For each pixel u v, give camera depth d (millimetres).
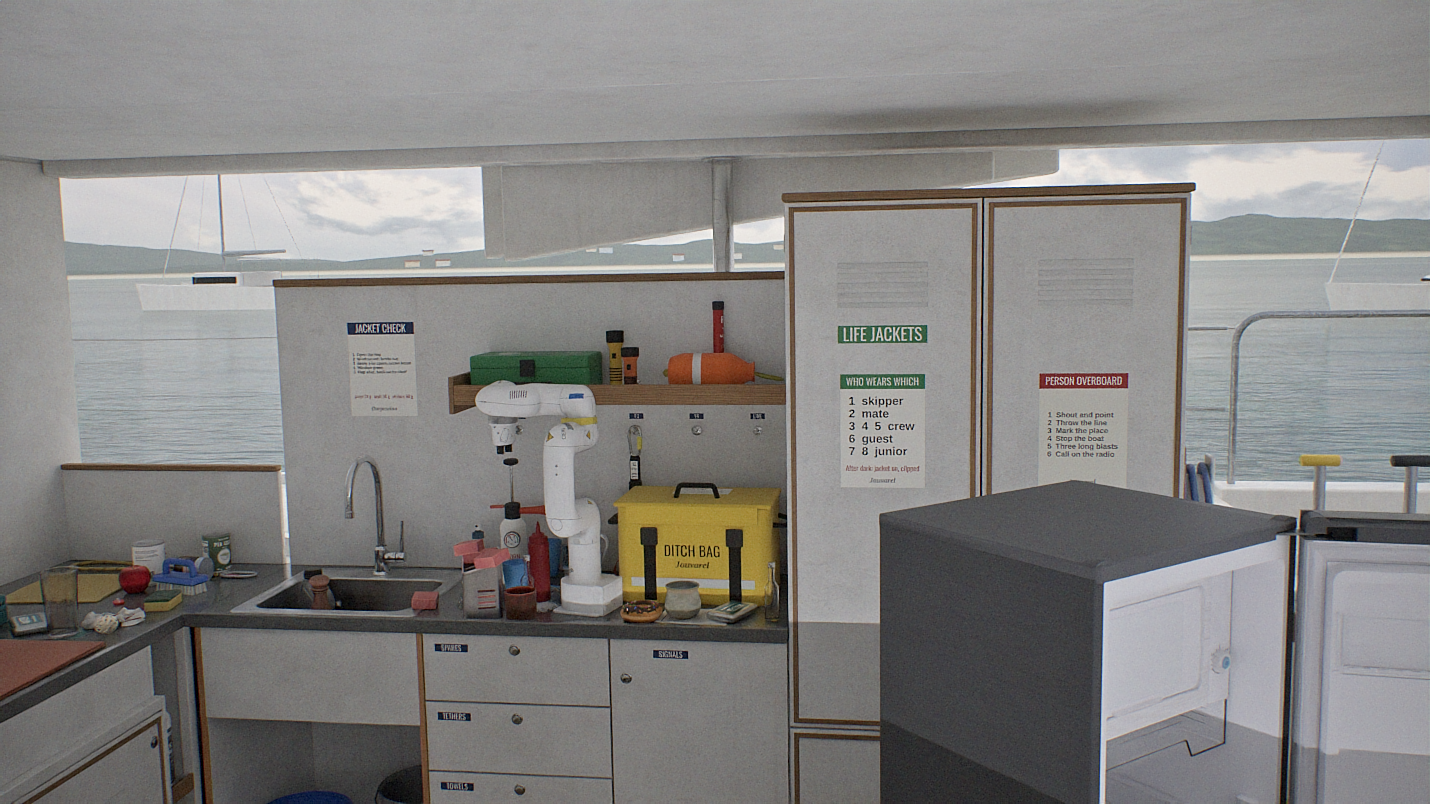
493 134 2997
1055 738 1818
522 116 2648
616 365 3208
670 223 3413
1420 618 1943
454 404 3124
